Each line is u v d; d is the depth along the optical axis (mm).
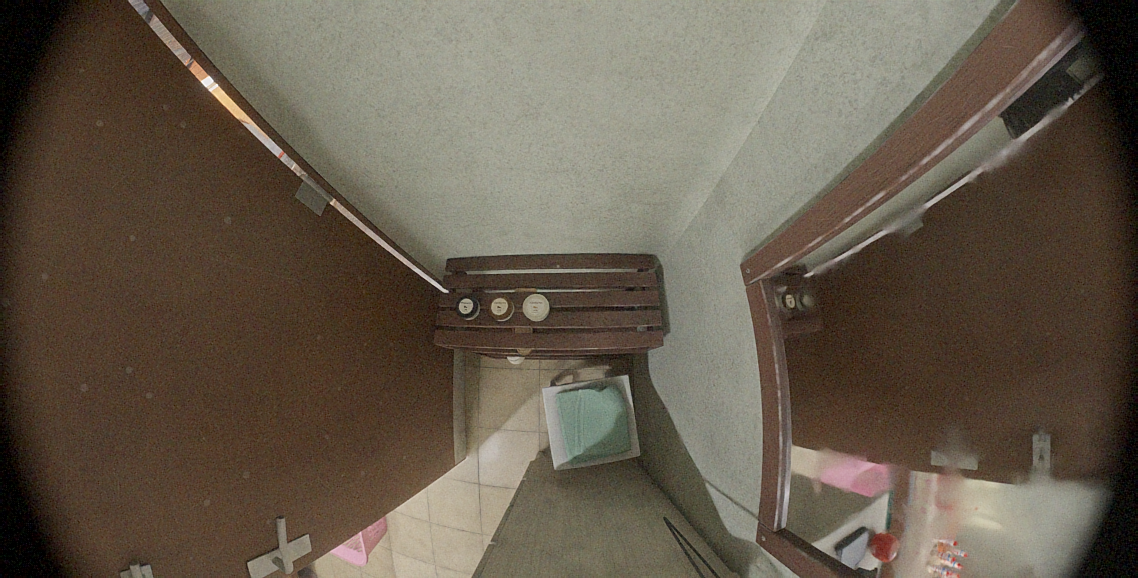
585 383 744
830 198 151
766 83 195
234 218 170
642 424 902
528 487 647
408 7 124
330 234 400
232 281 176
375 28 132
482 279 686
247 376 188
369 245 543
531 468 819
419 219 516
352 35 128
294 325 303
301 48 110
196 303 114
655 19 157
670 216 526
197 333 113
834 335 162
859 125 107
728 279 398
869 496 77
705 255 481
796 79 160
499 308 627
